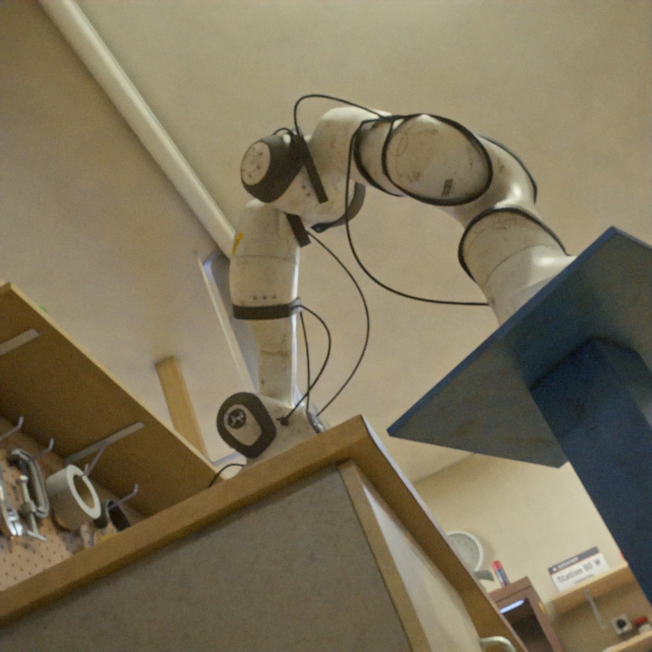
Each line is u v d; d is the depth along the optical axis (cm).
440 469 502.9
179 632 103.9
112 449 219.1
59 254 301.9
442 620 114.9
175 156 280.6
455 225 355.7
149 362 356.9
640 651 427.4
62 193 284.1
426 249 360.8
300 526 105.5
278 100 284.6
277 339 164.5
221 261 324.1
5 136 262.9
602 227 387.5
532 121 327.4
